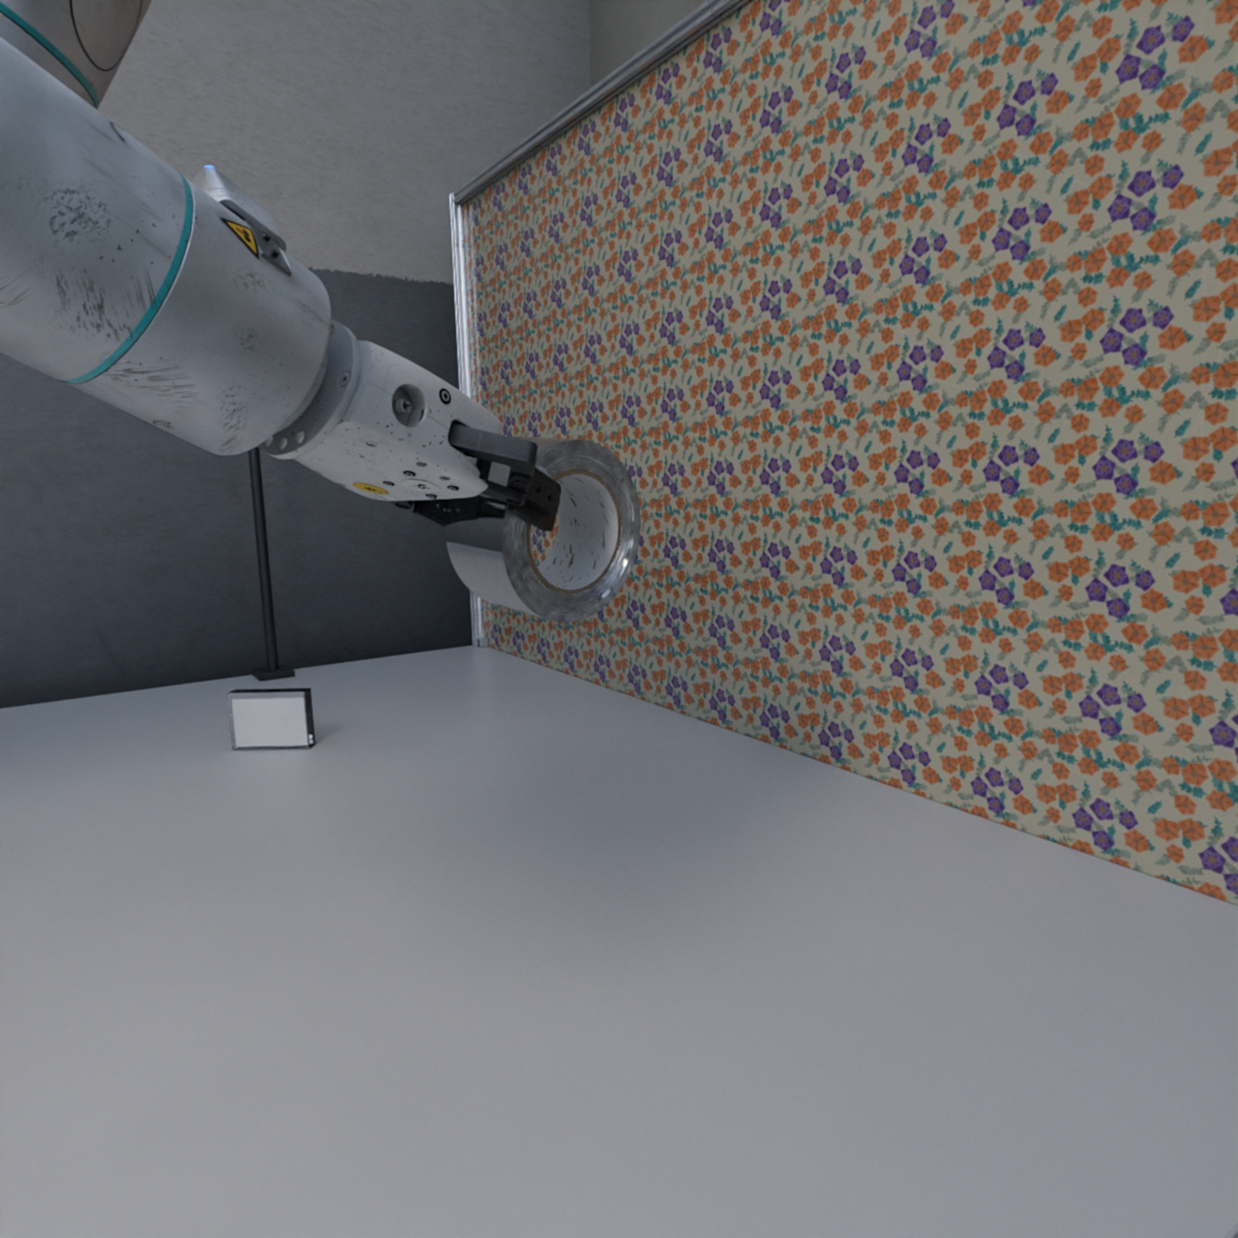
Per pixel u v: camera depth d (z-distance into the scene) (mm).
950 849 755
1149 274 651
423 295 1762
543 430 1466
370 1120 449
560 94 1882
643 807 869
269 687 1440
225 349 347
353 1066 491
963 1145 422
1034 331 731
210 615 1605
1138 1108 444
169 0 1461
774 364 992
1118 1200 388
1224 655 636
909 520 858
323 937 633
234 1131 444
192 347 339
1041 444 736
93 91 377
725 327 1055
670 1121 443
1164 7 625
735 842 780
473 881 716
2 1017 546
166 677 1575
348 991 564
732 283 1036
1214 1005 527
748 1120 442
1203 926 618
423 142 1727
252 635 1651
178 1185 410
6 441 1404
